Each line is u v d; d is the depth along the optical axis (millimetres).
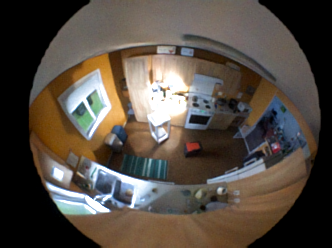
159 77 1949
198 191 812
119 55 1613
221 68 1615
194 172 1899
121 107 2431
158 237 100
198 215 375
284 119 1931
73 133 744
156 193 831
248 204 267
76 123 874
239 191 631
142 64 1468
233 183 818
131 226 141
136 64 1458
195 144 1947
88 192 515
